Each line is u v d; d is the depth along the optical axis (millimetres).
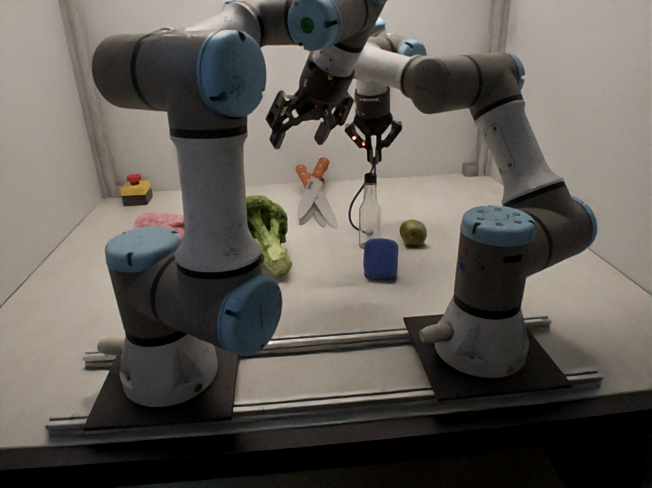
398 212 1219
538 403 610
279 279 923
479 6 1294
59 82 1151
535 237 586
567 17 1015
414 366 681
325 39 534
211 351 633
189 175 439
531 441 598
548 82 1110
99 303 861
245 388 650
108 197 1399
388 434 574
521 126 650
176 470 566
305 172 1348
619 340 716
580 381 617
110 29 1237
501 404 607
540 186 628
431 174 1495
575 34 992
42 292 903
